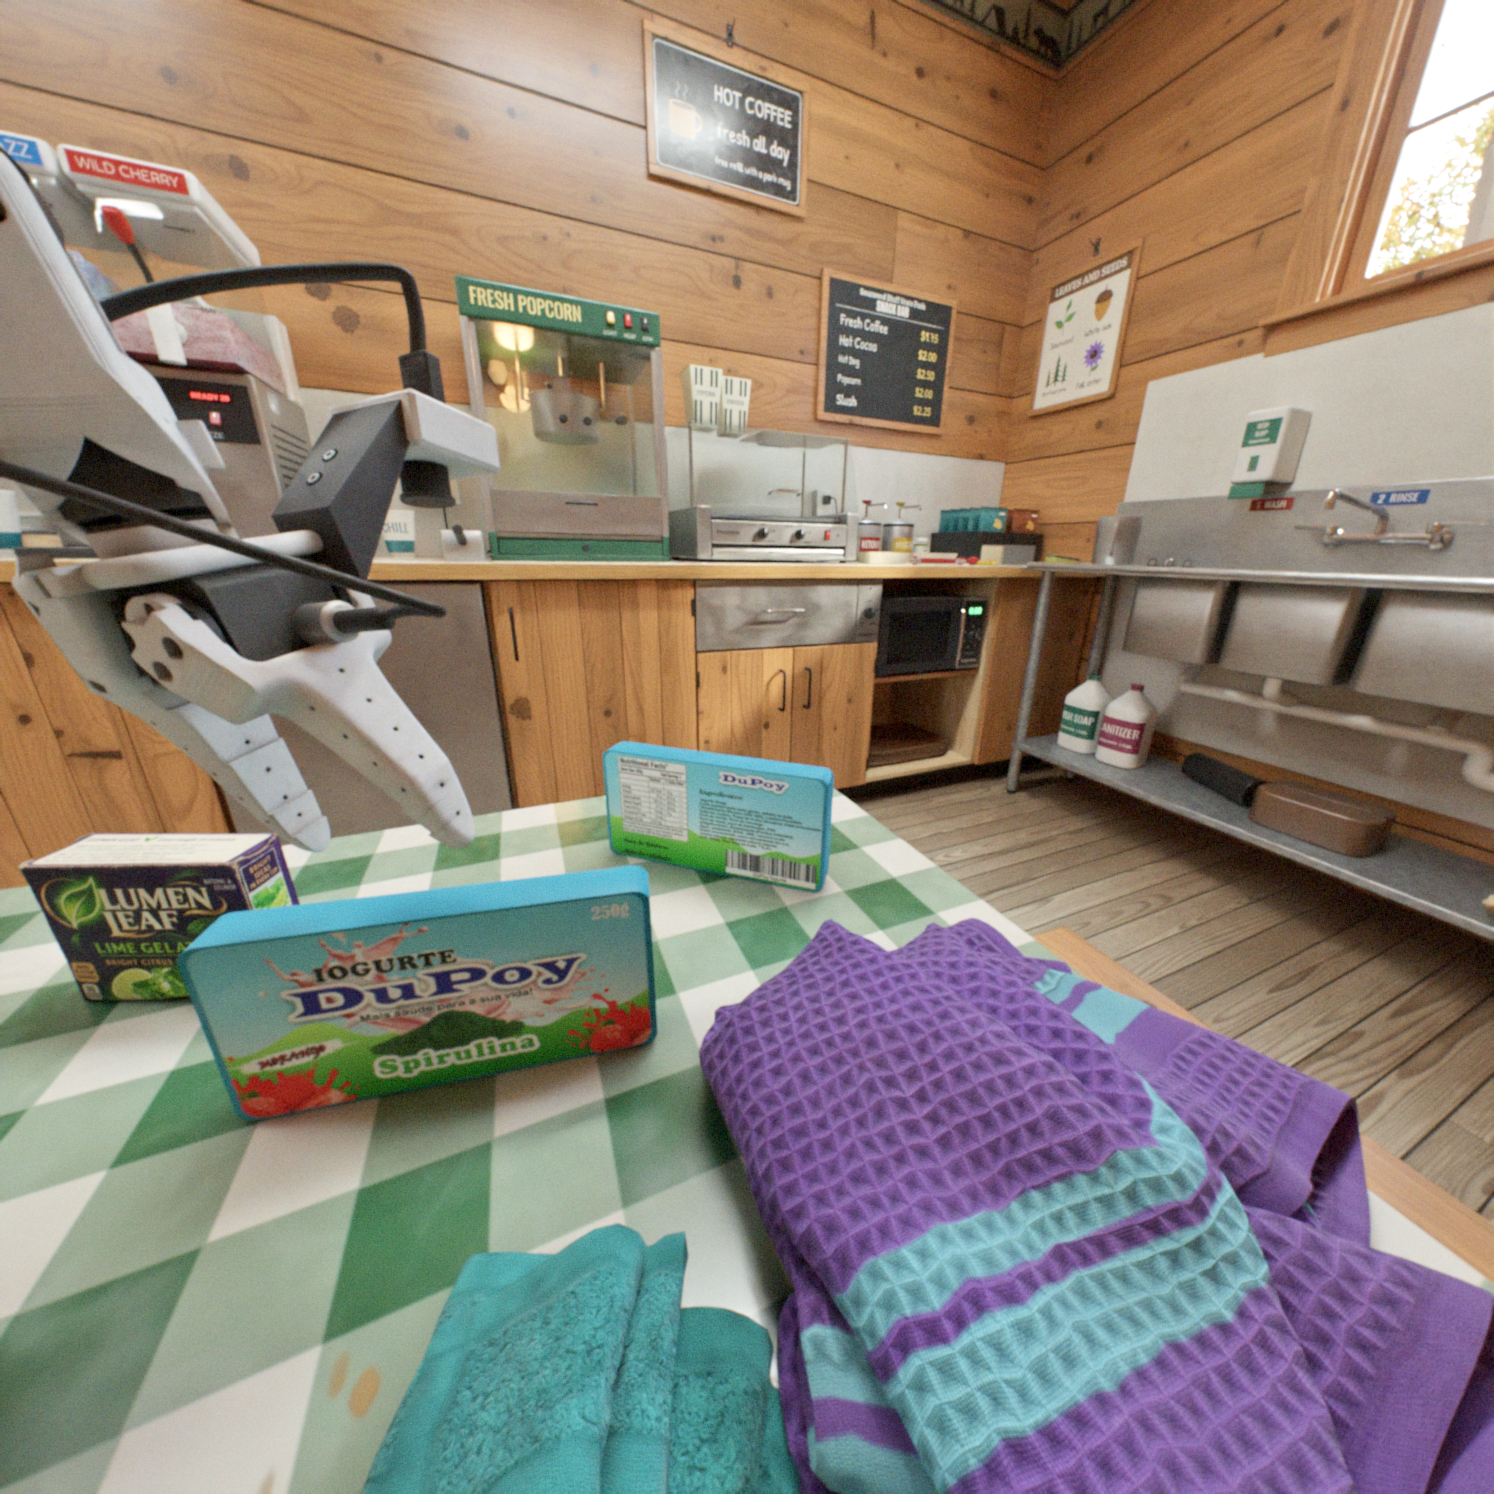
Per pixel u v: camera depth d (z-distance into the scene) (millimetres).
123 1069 218
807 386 2140
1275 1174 156
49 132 1266
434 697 1377
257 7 1334
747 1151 165
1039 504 2473
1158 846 1867
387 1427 131
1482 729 1385
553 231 1687
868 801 2162
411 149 1512
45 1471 124
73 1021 240
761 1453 125
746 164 1830
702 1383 127
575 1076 219
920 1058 166
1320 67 1521
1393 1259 135
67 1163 185
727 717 1748
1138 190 1967
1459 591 1129
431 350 1653
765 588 1672
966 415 2465
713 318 1937
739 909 322
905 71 1955
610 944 213
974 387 2440
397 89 1468
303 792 185
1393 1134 944
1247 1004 1213
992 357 2433
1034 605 2153
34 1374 139
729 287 1929
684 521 1750
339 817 1370
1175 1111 166
